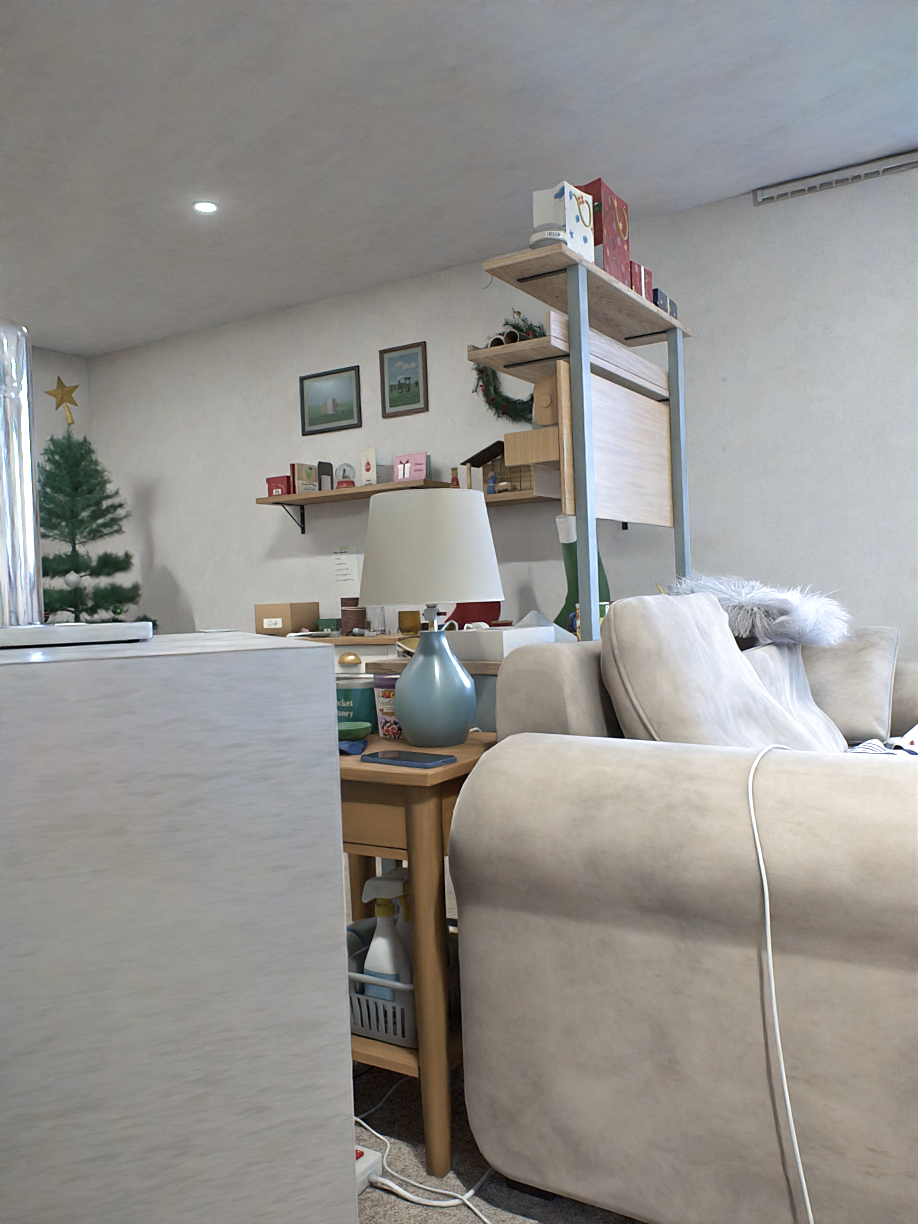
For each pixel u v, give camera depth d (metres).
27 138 2.470
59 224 3.026
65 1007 0.794
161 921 0.821
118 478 4.556
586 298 1.983
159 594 4.437
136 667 0.814
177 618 4.381
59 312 3.914
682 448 2.476
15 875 0.781
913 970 1.070
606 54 2.189
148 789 0.818
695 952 1.201
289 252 3.347
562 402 1.942
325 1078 0.873
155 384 4.403
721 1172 1.194
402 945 1.611
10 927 0.779
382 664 2.009
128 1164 0.812
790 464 2.958
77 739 0.797
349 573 3.858
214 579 4.251
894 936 1.069
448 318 3.578
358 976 1.575
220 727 0.839
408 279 3.664
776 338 2.967
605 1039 1.269
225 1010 0.841
